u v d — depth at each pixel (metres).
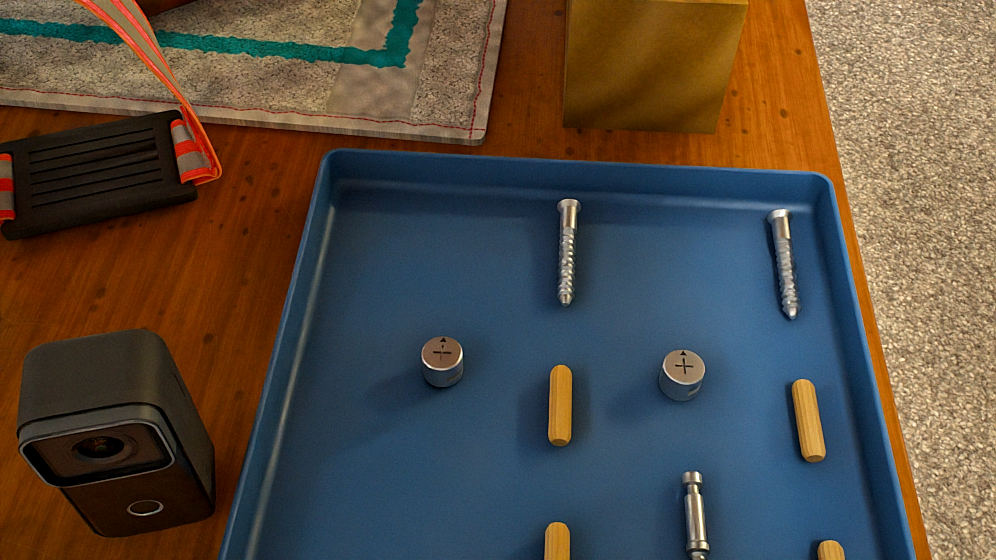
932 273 0.696
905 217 0.729
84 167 0.401
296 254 0.387
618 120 0.432
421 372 0.350
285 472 0.324
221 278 0.378
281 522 0.313
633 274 0.381
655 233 0.395
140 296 0.372
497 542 0.310
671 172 0.393
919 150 0.775
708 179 0.396
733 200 0.404
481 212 0.400
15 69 0.446
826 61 0.843
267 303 0.371
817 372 0.354
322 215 0.388
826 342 0.362
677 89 0.416
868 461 0.327
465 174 0.401
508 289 0.375
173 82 0.360
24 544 0.310
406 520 0.314
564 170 0.396
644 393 0.346
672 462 0.329
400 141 0.429
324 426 0.335
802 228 0.398
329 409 0.340
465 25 0.475
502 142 0.430
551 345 0.359
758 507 0.320
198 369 0.352
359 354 0.354
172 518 0.307
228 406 0.343
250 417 0.340
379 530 0.312
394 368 0.351
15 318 0.365
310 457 0.328
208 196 0.406
